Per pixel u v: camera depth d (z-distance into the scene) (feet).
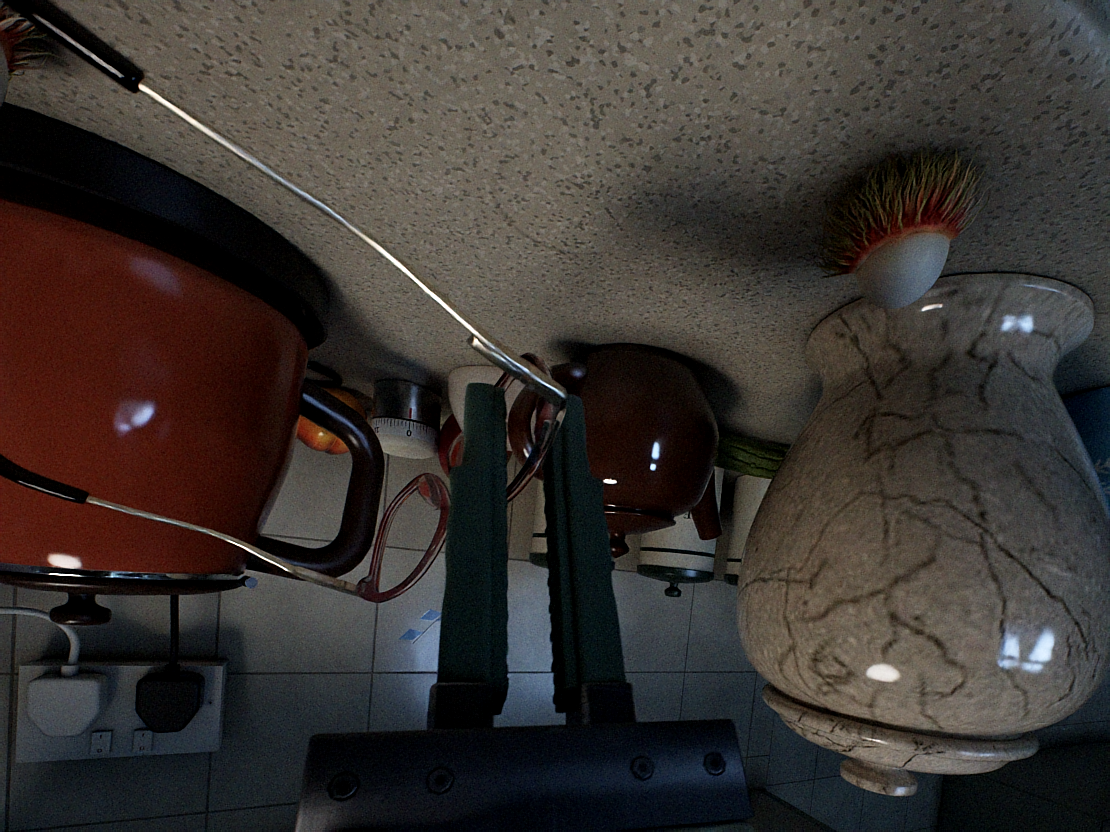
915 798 3.850
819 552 0.852
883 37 0.481
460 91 0.581
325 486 1.948
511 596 2.312
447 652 0.374
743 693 2.987
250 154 0.319
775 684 1.005
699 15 0.478
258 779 1.936
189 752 1.740
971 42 0.478
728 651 2.908
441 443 1.718
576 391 1.146
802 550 0.879
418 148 0.669
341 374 1.596
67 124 0.688
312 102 0.615
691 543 2.174
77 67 0.599
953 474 0.775
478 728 0.324
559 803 0.312
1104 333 0.943
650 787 0.329
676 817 0.324
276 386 0.965
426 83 0.575
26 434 0.737
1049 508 0.753
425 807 0.294
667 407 1.124
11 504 0.762
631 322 1.079
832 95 0.542
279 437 1.000
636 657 2.637
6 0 0.255
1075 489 0.775
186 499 0.872
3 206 0.689
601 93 0.566
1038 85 0.511
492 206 0.766
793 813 2.838
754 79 0.534
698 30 0.491
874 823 3.653
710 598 2.817
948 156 0.602
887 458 0.823
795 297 0.926
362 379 1.624
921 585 0.761
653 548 2.214
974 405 0.808
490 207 0.768
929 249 0.624
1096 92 0.515
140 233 0.760
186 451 0.846
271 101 0.620
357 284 1.035
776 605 0.915
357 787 0.290
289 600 1.929
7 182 0.692
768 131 0.593
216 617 1.833
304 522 1.928
